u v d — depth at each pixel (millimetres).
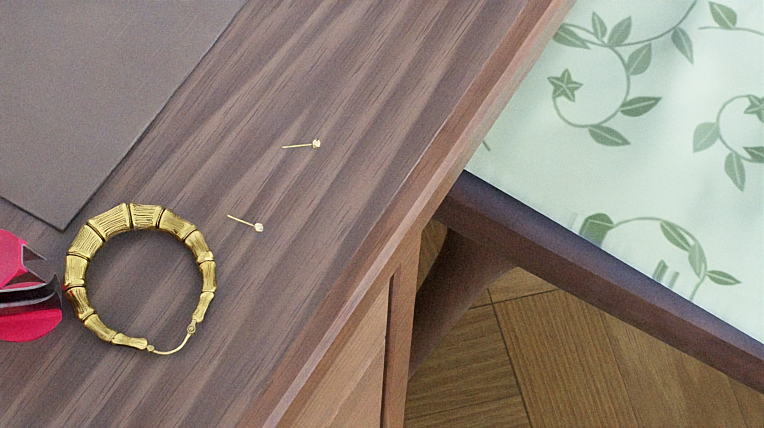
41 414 642
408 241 696
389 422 871
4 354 653
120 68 713
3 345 655
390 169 695
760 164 1011
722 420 1461
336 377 733
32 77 710
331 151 698
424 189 692
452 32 727
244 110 707
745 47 1048
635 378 1478
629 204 1005
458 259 1110
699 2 1056
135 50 717
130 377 650
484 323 1500
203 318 658
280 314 663
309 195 689
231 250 676
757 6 1058
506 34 728
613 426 1456
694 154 1014
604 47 1047
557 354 1487
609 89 1030
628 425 1457
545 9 735
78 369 651
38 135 697
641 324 1056
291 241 679
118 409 643
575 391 1471
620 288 1041
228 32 725
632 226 1003
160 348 655
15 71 711
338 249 677
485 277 1112
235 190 689
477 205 1056
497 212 1054
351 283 671
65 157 692
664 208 1003
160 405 644
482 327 1498
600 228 1007
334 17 730
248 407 645
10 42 718
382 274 683
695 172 1012
